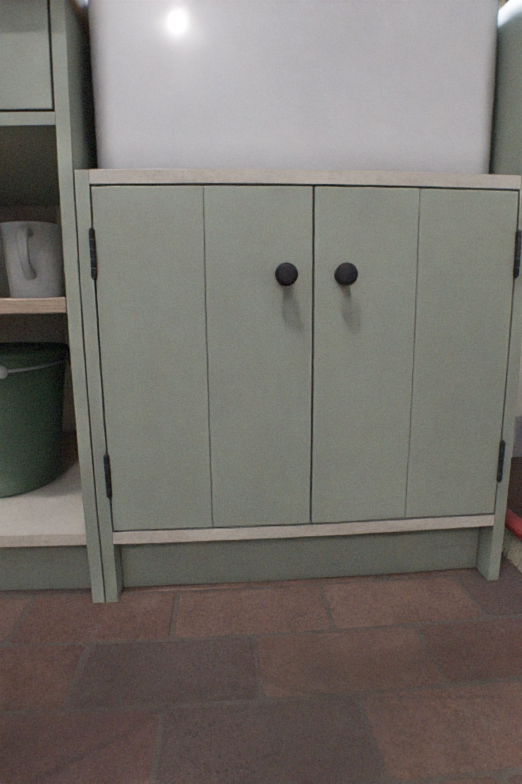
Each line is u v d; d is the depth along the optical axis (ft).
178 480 2.334
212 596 2.483
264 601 2.438
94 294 2.152
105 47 2.076
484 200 2.198
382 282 2.233
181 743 1.631
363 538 2.611
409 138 2.243
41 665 1.991
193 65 2.114
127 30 2.065
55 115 2.005
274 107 2.175
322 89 2.174
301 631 2.214
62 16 1.936
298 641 2.142
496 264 2.257
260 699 1.826
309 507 2.411
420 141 2.250
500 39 2.294
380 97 2.198
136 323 2.186
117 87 2.109
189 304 2.188
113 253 2.123
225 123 2.173
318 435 2.344
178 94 2.134
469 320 2.296
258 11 2.089
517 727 1.662
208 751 1.600
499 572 2.654
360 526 2.453
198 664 2.007
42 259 2.908
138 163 2.180
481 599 2.411
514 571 2.659
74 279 2.134
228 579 2.597
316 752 1.592
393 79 2.186
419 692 1.838
